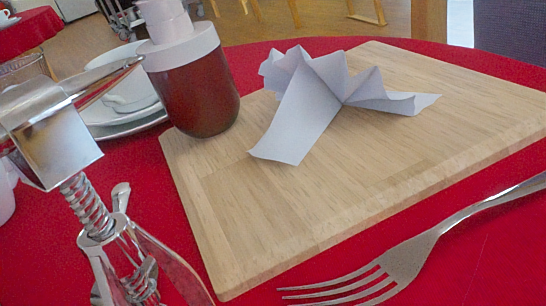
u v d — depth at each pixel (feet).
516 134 0.940
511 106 1.013
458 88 1.152
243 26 13.441
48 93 0.480
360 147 1.056
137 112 1.594
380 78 1.046
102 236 0.552
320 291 0.785
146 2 1.177
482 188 0.880
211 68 1.240
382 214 0.881
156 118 1.691
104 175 1.447
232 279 0.831
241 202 1.012
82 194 0.533
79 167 0.505
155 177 1.330
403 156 0.975
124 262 0.560
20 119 0.459
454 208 0.857
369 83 1.103
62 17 26.047
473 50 1.404
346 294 0.763
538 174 0.847
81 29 23.085
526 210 0.800
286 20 12.529
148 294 0.607
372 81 1.086
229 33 13.236
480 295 0.687
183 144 1.368
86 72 0.530
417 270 0.745
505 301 0.666
